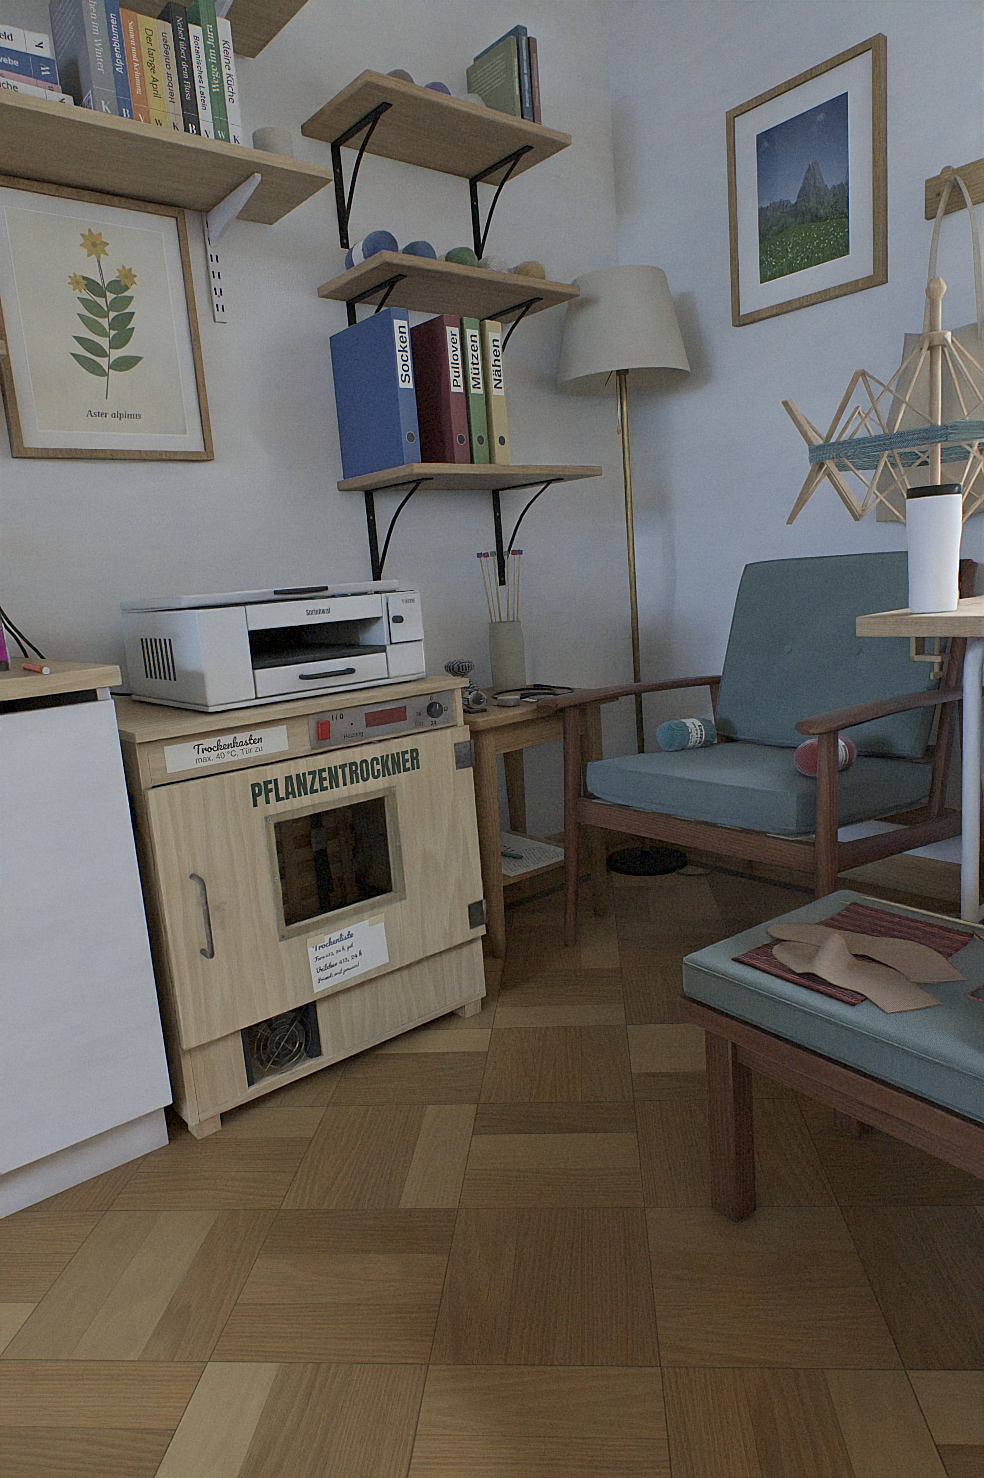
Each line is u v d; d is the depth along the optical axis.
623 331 2.262
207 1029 1.442
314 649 1.690
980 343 1.915
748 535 2.481
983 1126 0.877
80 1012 1.317
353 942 1.600
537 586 2.567
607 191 2.610
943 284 1.423
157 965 1.450
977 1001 1.001
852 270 2.130
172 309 1.857
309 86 2.023
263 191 1.809
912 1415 0.917
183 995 1.413
